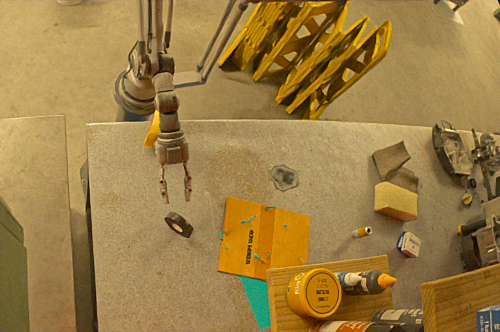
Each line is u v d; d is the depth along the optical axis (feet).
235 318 3.156
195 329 3.141
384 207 3.193
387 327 1.408
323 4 4.737
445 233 3.295
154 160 3.471
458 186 3.422
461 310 1.053
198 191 3.408
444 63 7.260
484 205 3.113
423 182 3.429
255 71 7.005
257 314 3.158
